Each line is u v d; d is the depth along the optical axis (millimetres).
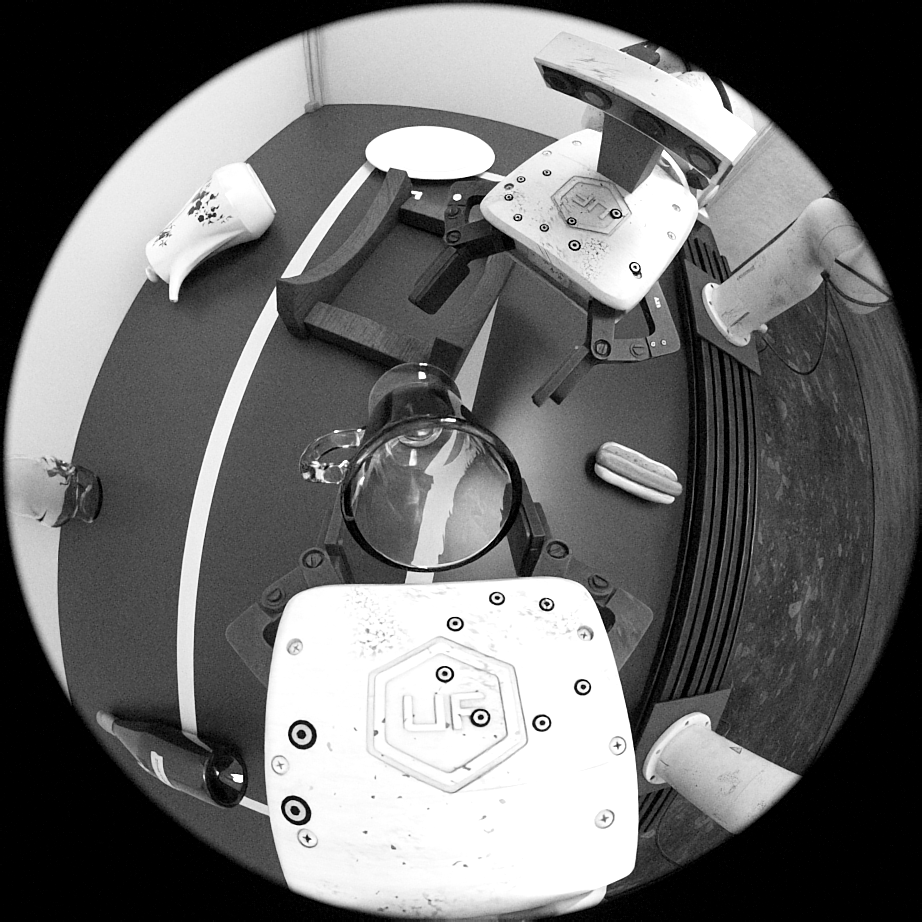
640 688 342
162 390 311
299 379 343
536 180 131
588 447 383
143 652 247
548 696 68
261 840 206
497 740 59
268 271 359
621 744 62
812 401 1655
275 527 314
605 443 358
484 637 82
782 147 300
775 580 1294
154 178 221
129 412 296
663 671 323
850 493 1653
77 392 253
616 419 396
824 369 1836
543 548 127
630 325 430
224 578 293
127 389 299
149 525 283
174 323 326
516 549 149
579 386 395
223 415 322
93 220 158
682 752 247
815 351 1842
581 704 66
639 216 122
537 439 374
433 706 66
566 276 145
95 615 235
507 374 382
